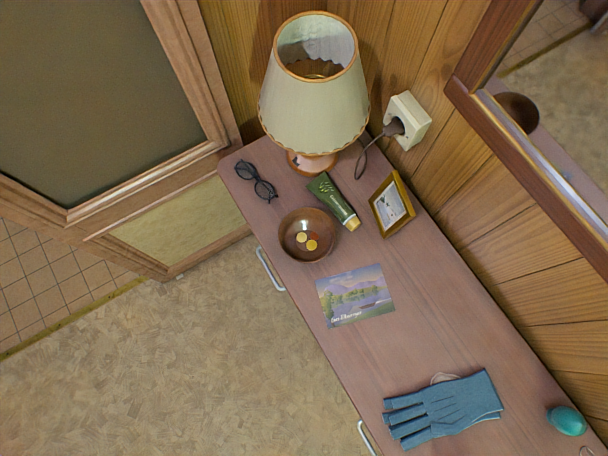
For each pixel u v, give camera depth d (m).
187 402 1.505
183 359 1.552
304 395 1.509
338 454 1.450
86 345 1.571
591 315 0.611
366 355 0.795
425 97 0.693
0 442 1.471
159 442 1.466
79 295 1.631
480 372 0.774
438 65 0.621
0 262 1.675
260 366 1.542
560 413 0.716
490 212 0.699
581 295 0.607
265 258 1.672
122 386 1.525
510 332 0.808
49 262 1.674
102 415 1.495
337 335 0.807
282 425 1.479
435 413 0.750
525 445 0.747
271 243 0.867
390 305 0.824
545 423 0.758
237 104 0.957
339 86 0.607
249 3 0.727
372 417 0.761
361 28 0.765
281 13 0.789
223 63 0.817
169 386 1.523
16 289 1.640
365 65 0.823
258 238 0.871
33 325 1.596
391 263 0.852
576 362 0.710
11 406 1.507
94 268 1.664
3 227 1.722
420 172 0.847
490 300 0.827
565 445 0.747
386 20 0.682
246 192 0.905
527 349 0.798
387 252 0.859
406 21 0.637
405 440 0.738
